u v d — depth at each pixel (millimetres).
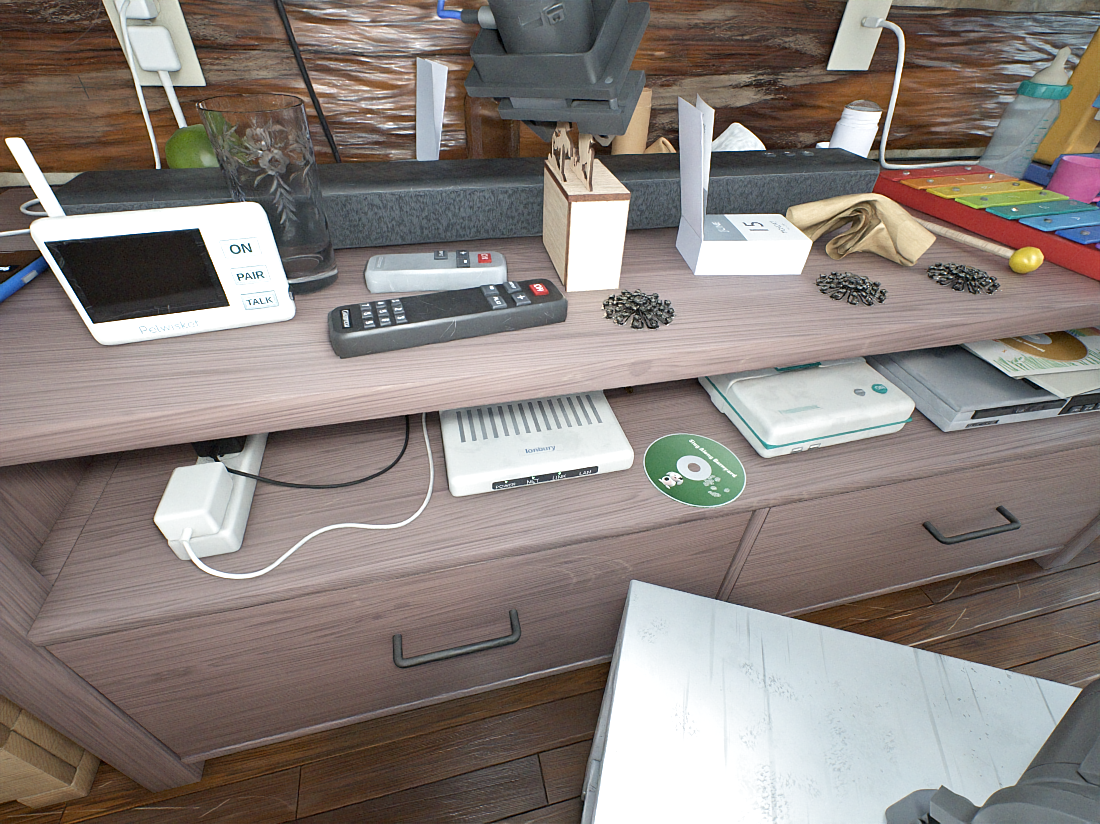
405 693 667
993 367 722
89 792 659
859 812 277
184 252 331
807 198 556
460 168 489
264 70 606
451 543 522
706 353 382
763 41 719
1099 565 979
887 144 868
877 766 294
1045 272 505
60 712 506
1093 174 622
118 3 515
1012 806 148
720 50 714
